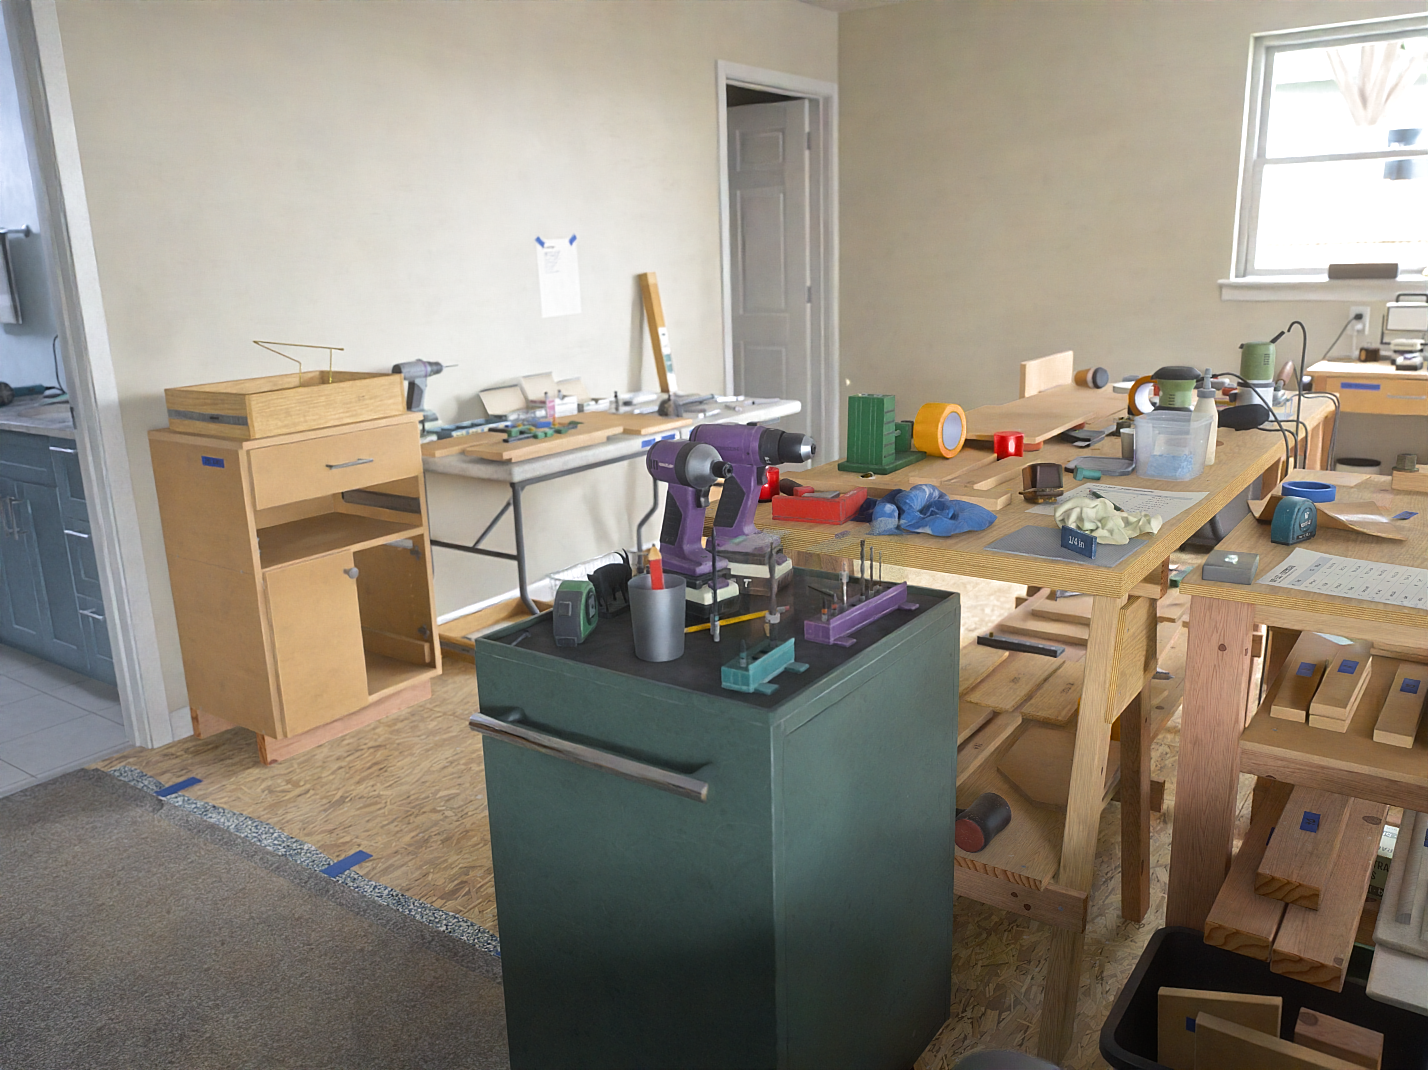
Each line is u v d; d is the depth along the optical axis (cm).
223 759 303.6
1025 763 214.0
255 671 291.9
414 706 335.9
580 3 413.0
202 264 307.5
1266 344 258.4
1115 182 500.9
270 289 325.0
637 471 473.0
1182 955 173.1
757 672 127.7
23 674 372.1
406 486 324.8
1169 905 186.5
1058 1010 181.1
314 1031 194.9
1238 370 488.3
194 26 297.9
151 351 298.9
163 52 292.1
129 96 286.5
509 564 417.8
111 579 302.1
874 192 568.6
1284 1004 165.5
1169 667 263.3
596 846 139.9
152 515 304.5
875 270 577.6
